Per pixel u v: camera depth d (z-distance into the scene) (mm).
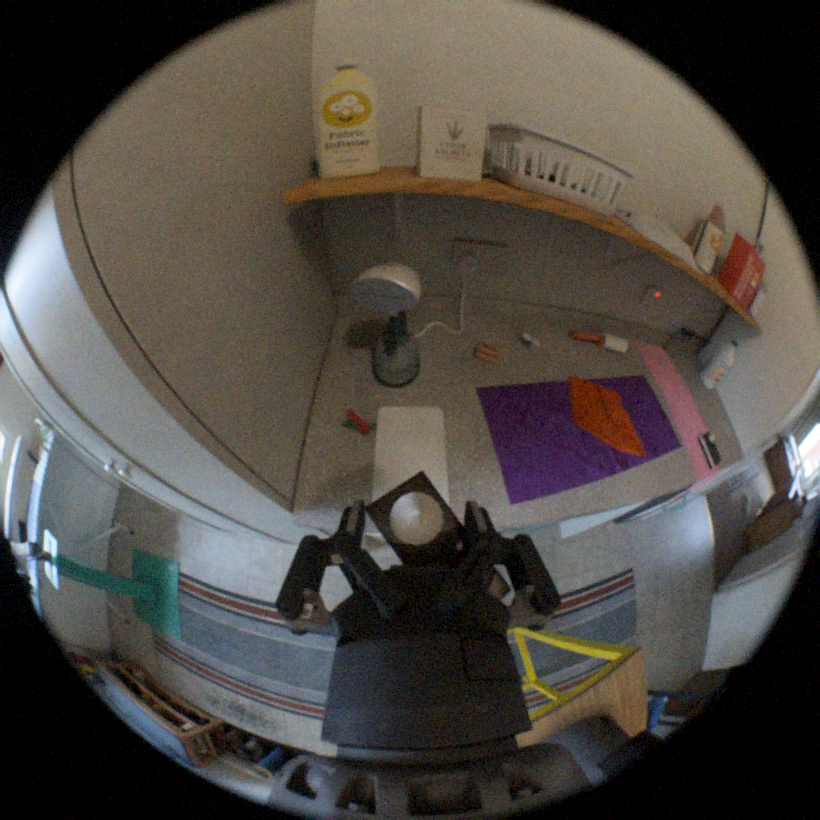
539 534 1231
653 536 1124
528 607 100
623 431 558
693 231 381
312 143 367
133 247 100
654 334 769
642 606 865
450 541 179
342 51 163
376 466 509
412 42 152
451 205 530
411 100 303
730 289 335
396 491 192
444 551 175
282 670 764
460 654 59
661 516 1193
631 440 542
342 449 532
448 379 641
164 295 154
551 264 639
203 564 1040
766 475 1080
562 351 719
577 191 296
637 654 228
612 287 663
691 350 796
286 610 90
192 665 615
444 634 67
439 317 780
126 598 711
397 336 559
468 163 299
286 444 454
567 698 221
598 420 577
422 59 200
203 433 232
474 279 706
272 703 610
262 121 184
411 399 606
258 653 799
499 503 472
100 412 195
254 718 500
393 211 546
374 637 69
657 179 310
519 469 510
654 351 767
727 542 883
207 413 237
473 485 494
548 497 475
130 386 144
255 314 328
